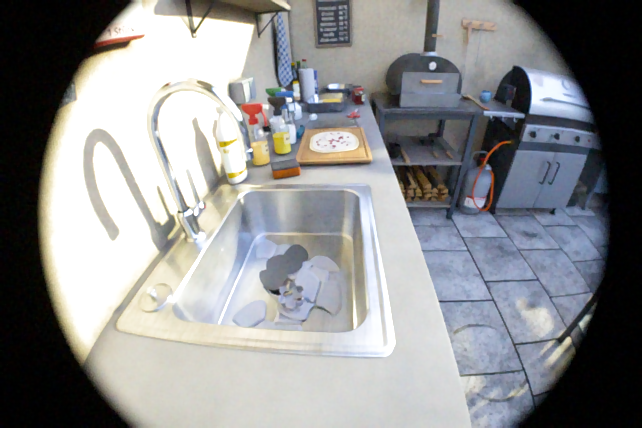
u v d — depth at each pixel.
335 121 1.340
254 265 0.764
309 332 0.401
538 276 1.529
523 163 1.764
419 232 1.976
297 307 0.629
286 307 0.630
